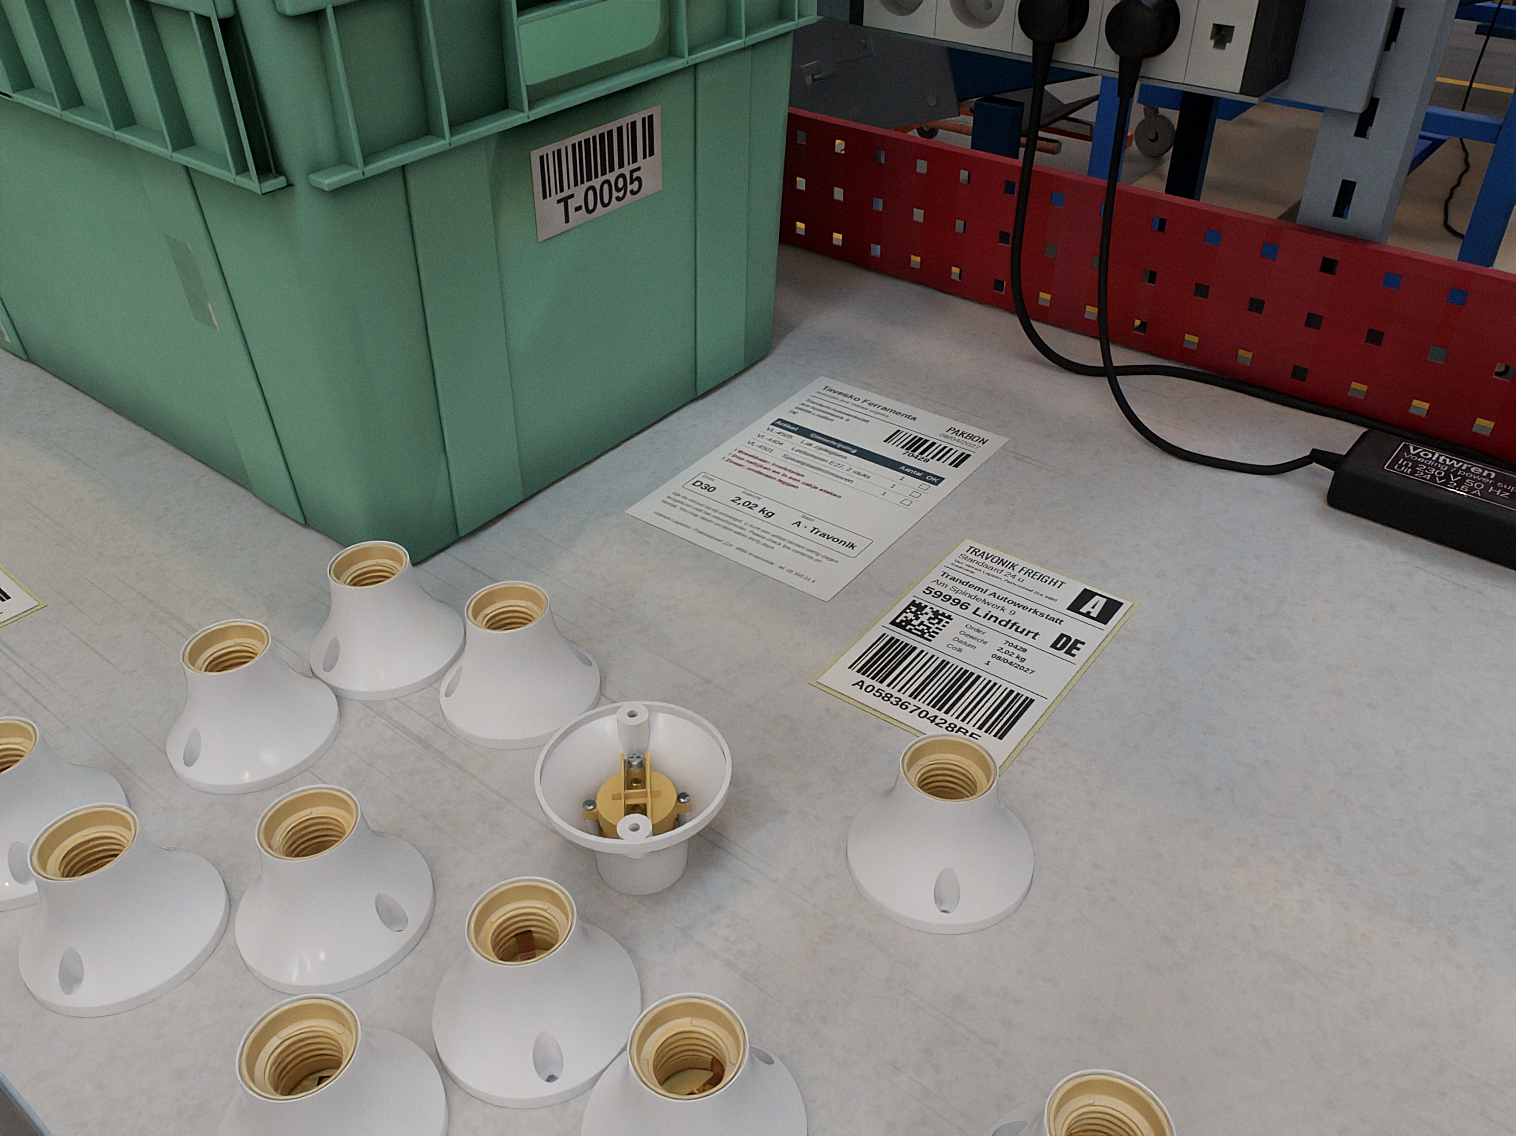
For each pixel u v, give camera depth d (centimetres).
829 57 159.2
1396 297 77.9
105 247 72.5
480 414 70.2
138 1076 46.8
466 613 59.6
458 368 67.5
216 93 54.0
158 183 63.4
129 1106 45.9
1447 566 70.4
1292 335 83.2
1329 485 77.1
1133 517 74.7
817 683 63.4
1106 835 55.3
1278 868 53.7
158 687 64.1
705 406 86.1
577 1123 45.1
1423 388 79.5
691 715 53.7
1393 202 78.1
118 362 80.8
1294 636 65.8
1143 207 85.5
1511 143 240.1
